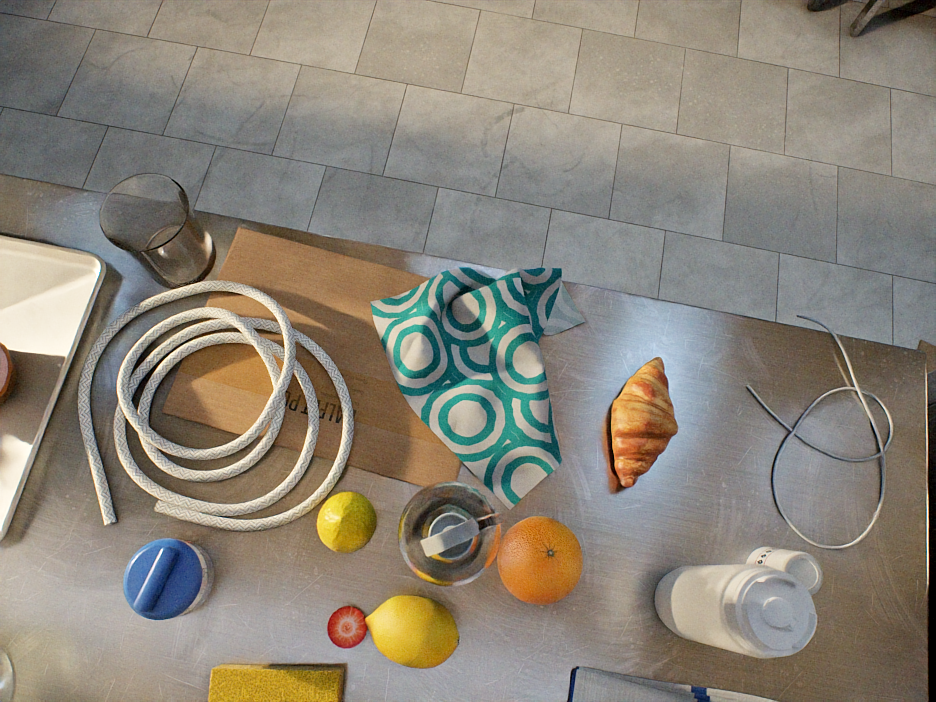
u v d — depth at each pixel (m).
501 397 0.670
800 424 0.688
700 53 1.941
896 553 0.652
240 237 0.725
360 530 0.616
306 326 0.697
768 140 1.859
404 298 0.705
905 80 1.940
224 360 0.683
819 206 1.802
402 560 0.636
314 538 0.639
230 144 1.798
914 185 1.833
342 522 0.605
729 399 0.693
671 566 0.642
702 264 1.738
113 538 0.632
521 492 0.657
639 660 0.616
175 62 1.872
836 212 1.798
